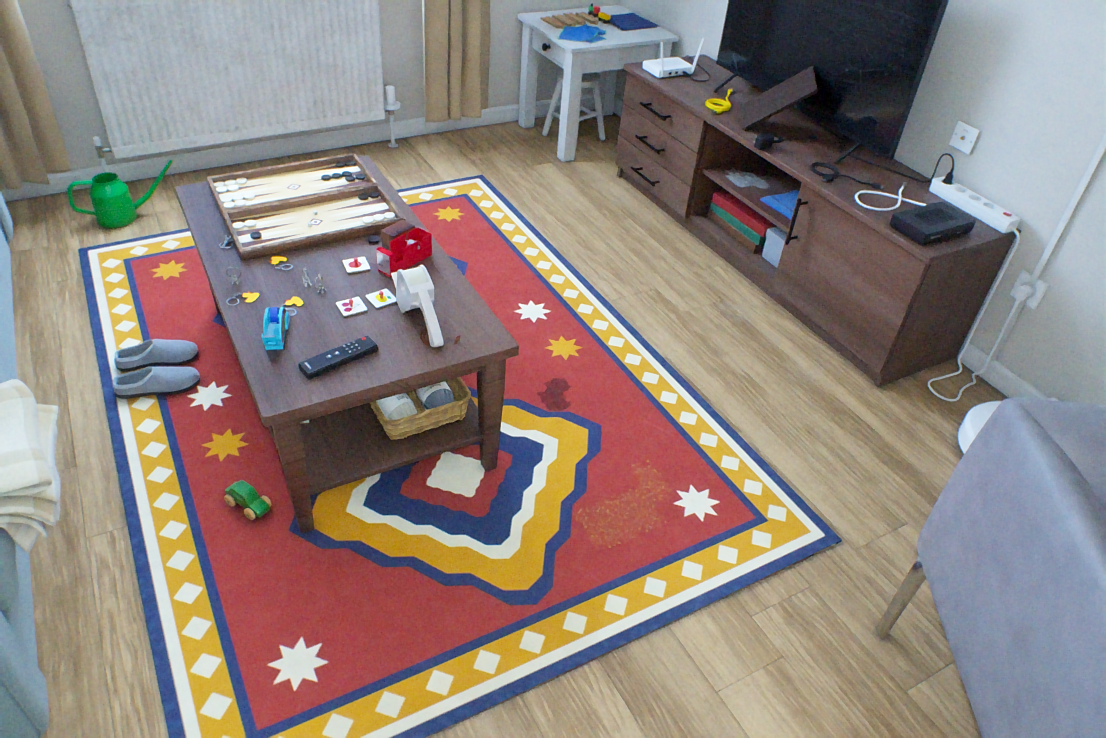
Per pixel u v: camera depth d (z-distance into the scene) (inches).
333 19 124.86
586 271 116.91
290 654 67.57
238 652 67.34
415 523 79.23
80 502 78.51
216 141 127.18
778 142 108.32
